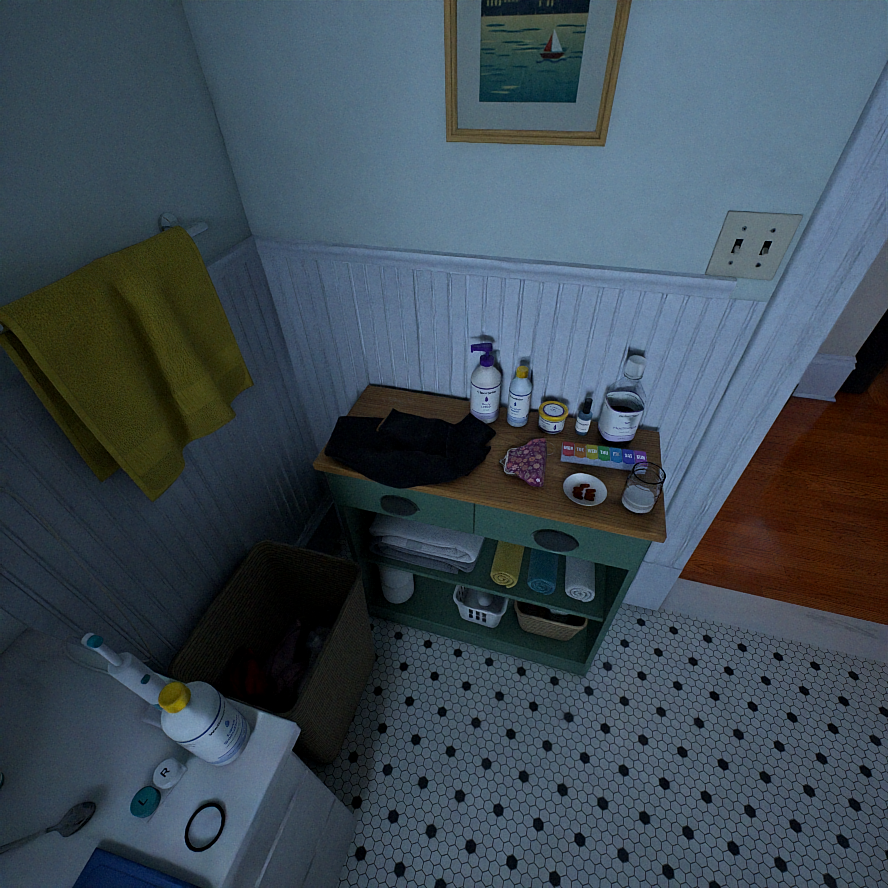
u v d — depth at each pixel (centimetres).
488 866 112.8
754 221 78.7
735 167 75.1
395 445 107.0
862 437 221.9
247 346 114.2
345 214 99.4
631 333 98.2
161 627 103.2
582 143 77.1
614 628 155.8
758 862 112.2
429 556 129.9
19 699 65.4
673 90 71.0
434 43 75.6
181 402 87.1
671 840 115.5
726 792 122.4
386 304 111.1
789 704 137.5
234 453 116.7
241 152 96.9
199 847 53.1
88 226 73.4
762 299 87.0
